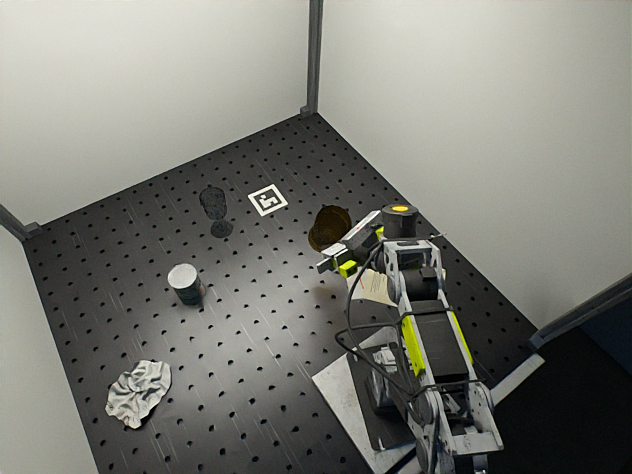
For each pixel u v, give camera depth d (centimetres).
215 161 125.8
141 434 82.9
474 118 83.3
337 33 108.9
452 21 76.7
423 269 59.3
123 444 81.8
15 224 102.7
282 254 107.6
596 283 77.4
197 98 110.2
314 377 88.3
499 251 95.9
